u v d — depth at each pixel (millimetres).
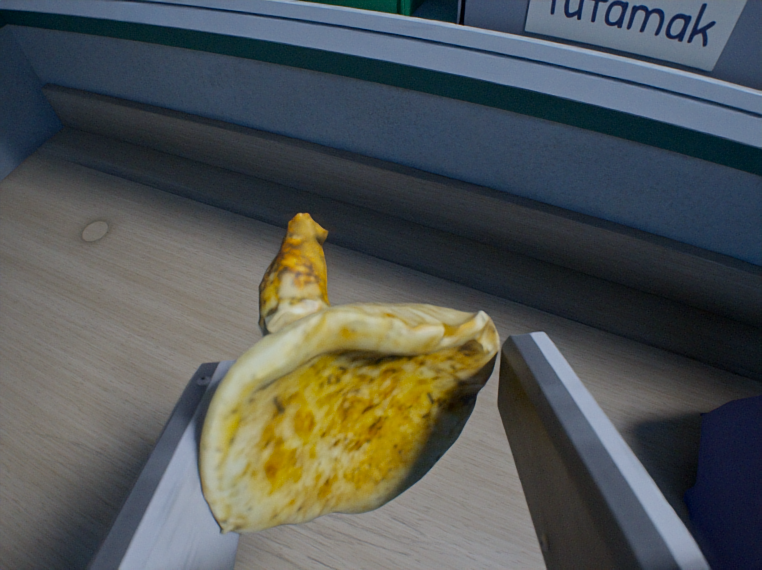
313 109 496
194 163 628
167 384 439
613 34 161
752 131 158
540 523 75
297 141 533
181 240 546
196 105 567
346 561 346
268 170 580
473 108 416
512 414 89
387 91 440
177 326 476
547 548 71
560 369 80
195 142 597
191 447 71
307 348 65
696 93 157
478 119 423
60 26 550
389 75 426
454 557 344
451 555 345
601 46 167
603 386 418
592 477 58
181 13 225
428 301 481
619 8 154
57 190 613
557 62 171
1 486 384
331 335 66
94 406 428
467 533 354
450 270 503
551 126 397
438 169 490
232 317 480
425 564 342
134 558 52
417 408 102
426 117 445
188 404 81
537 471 75
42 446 405
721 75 155
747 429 287
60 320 487
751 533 272
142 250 540
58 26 552
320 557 348
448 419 105
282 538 357
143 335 472
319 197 577
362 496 100
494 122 418
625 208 428
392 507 368
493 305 475
